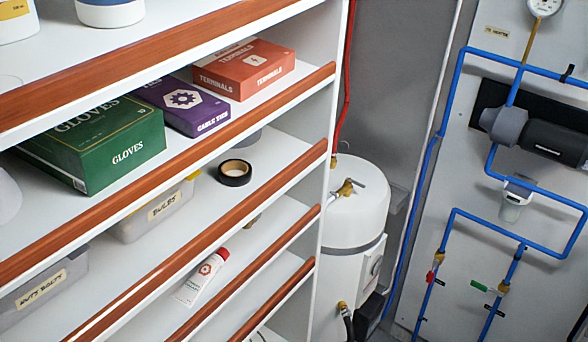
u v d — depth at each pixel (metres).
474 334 1.761
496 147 1.313
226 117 0.774
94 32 0.625
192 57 0.608
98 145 0.611
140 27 0.644
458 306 1.742
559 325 1.541
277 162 0.985
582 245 1.376
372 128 1.605
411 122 1.512
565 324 1.527
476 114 1.361
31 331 0.674
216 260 0.960
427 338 1.909
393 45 1.427
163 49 0.566
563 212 1.363
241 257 1.004
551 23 1.164
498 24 1.232
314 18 0.891
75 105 0.503
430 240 1.676
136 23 0.653
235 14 0.639
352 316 1.668
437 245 1.668
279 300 1.124
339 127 1.479
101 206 0.587
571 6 1.125
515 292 1.577
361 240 1.449
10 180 0.605
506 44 1.243
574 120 1.224
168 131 0.749
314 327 1.677
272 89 0.861
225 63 0.847
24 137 0.472
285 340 1.460
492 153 1.324
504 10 1.209
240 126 0.744
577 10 1.122
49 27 0.629
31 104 0.465
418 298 1.836
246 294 1.145
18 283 0.532
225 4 0.719
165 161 0.694
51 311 0.699
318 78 0.873
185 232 0.828
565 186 1.326
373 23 1.431
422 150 1.521
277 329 1.463
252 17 0.668
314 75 0.862
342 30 0.875
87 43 0.601
